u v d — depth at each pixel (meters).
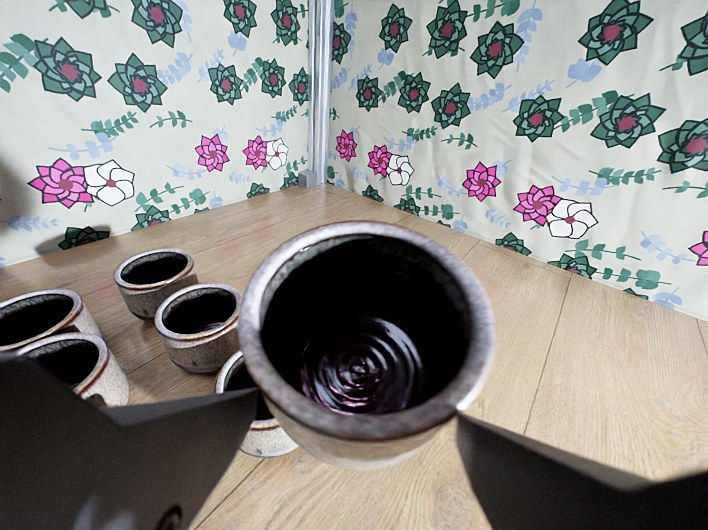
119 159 0.489
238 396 0.085
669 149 0.413
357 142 0.736
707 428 0.310
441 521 0.227
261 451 0.226
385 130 0.675
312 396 0.131
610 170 0.461
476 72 0.520
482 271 0.528
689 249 0.440
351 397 0.132
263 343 0.095
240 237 0.560
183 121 0.538
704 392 0.347
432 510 0.233
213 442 0.075
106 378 0.239
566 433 0.293
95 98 0.436
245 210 0.660
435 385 0.129
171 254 0.381
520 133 0.515
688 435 0.301
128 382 0.301
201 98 0.545
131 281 0.362
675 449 0.288
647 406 0.326
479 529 0.225
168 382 0.305
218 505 0.225
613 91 0.425
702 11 0.353
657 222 0.450
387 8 0.570
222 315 0.355
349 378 0.137
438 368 0.130
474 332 0.090
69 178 0.450
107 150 0.472
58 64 0.394
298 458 0.256
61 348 0.260
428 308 0.132
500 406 0.312
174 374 0.313
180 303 0.319
